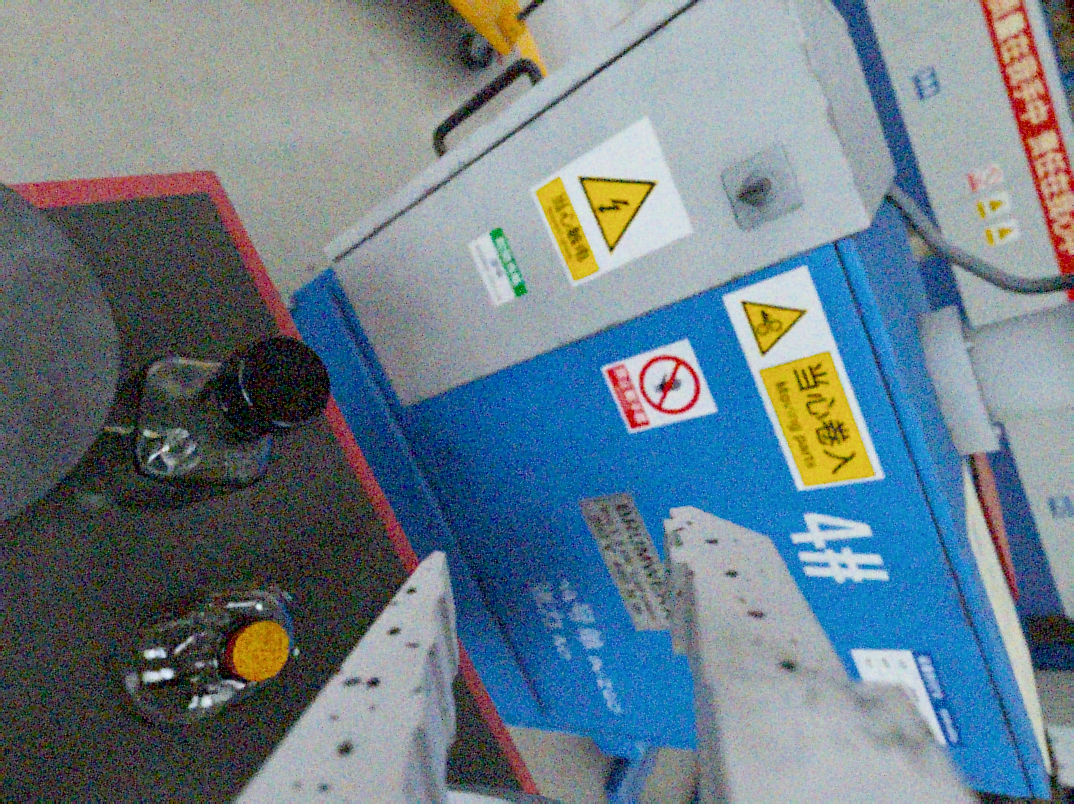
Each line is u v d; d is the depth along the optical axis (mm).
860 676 480
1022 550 8306
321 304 637
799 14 350
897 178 7449
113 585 252
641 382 482
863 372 392
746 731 50
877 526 426
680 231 419
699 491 493
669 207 417
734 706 53
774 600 81
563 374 520
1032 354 488
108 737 239
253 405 168
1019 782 443
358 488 355
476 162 486
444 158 500
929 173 7265
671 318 448
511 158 467
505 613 694
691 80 380
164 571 268
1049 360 480
